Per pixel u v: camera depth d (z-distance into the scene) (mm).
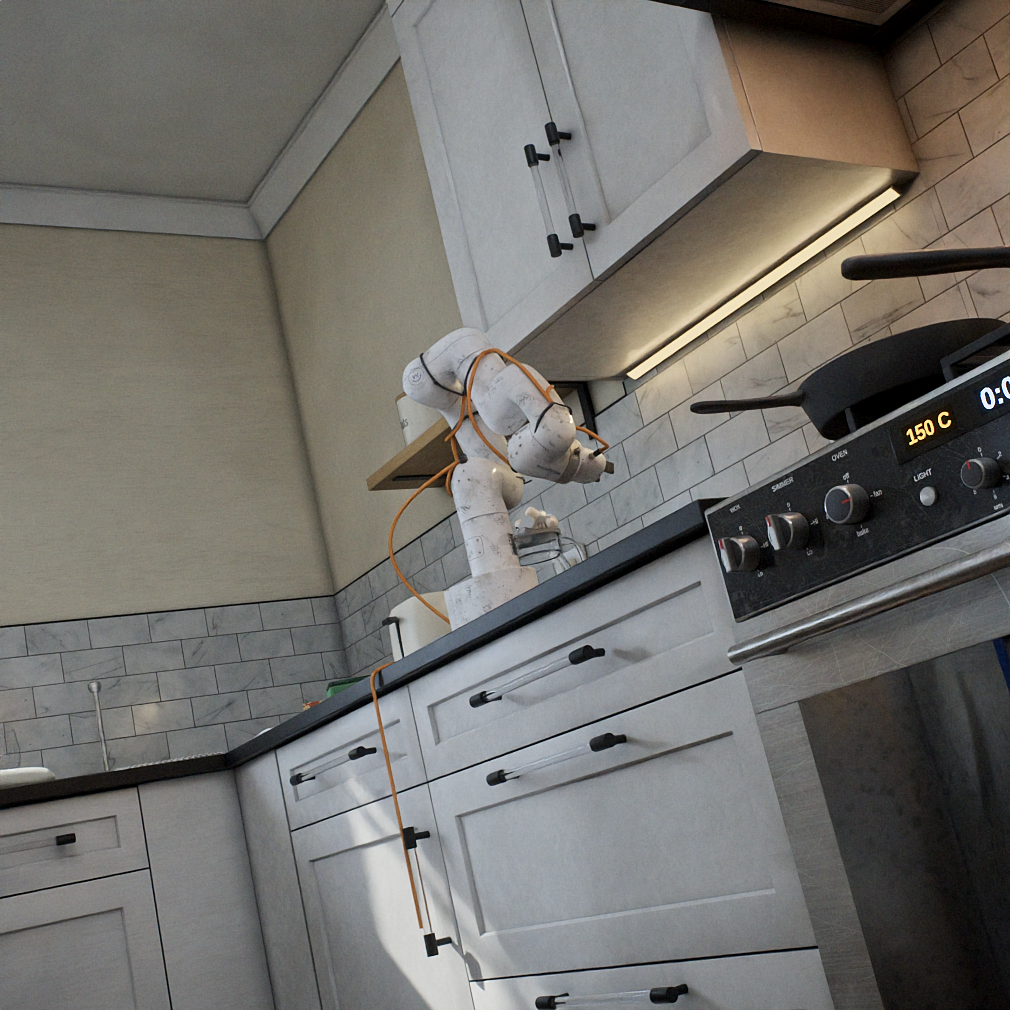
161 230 3881
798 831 1419
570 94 2172
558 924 1859
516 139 2319
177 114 3488
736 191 1948
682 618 1617
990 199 1925
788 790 1428
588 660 1780
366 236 3522
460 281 2481
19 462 3448
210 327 3868
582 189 2158
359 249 3559
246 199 3976
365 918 2370
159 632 3481
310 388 3852
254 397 3866
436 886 2137
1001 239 1914
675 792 1645
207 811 2779
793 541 1383
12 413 3481
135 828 2692
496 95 2363
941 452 1249
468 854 2064
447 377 2252
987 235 1932
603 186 2124
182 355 3791
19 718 3231
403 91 3323
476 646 2016
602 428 2709
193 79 3360
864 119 1997
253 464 3792
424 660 2086
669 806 1656
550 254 2170
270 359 3936
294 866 2601
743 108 1858
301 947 2593
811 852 1405
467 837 2063
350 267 3607
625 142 2073
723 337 2401
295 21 3232
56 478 3484
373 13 3269
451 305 3185
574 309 2239
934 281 2013
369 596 3594
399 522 3451
